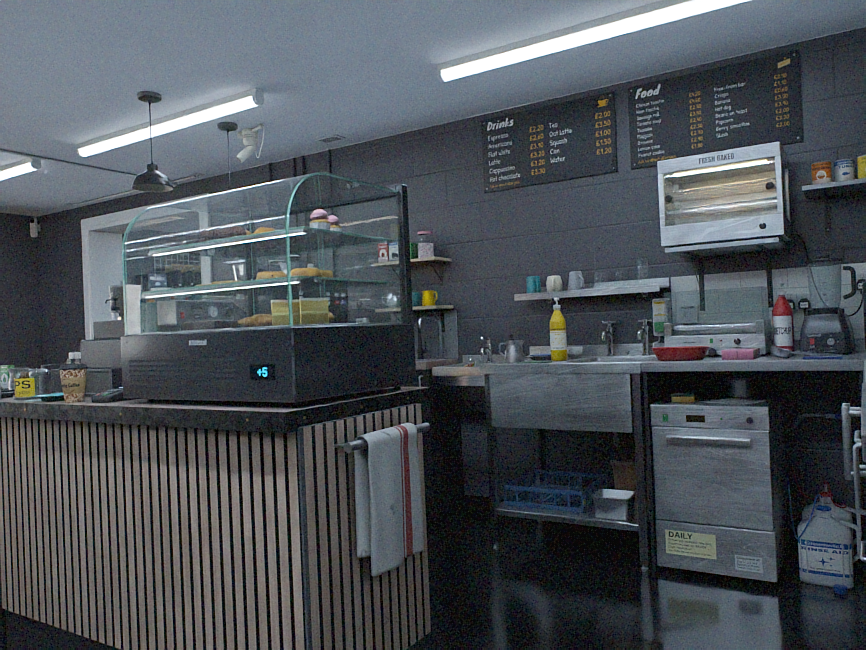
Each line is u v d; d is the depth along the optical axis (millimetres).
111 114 3742
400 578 1919
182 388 1874
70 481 2132
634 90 3536
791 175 3173
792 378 3185
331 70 3254
